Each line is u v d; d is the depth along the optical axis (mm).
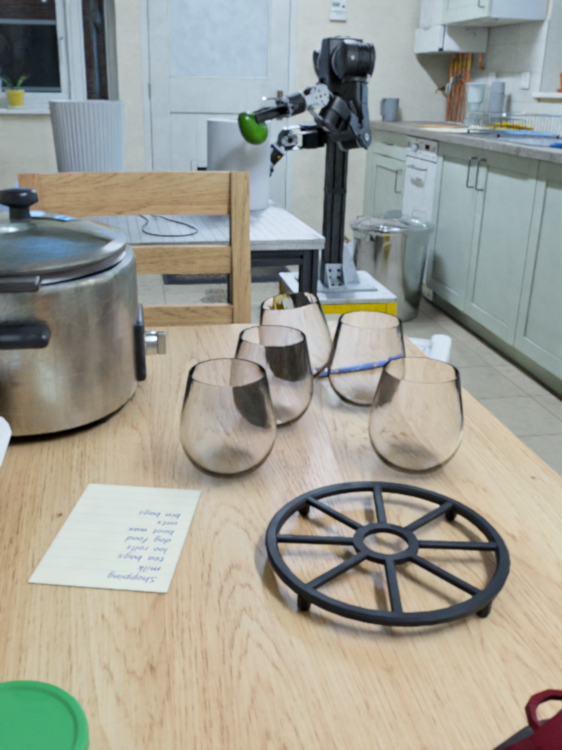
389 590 528
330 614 527
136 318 846
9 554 585
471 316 3485
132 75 4478
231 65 4575
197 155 4726
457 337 3537
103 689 457
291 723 436
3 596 537
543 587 560
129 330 815
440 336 1667
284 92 4675
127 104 4531
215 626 513
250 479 706
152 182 1342
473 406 879
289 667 478
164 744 419
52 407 746
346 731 431
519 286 3034
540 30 3809
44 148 4534
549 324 2839
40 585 550
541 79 3834
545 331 2869
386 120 4725
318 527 631
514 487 702
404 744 423
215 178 1355
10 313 701
